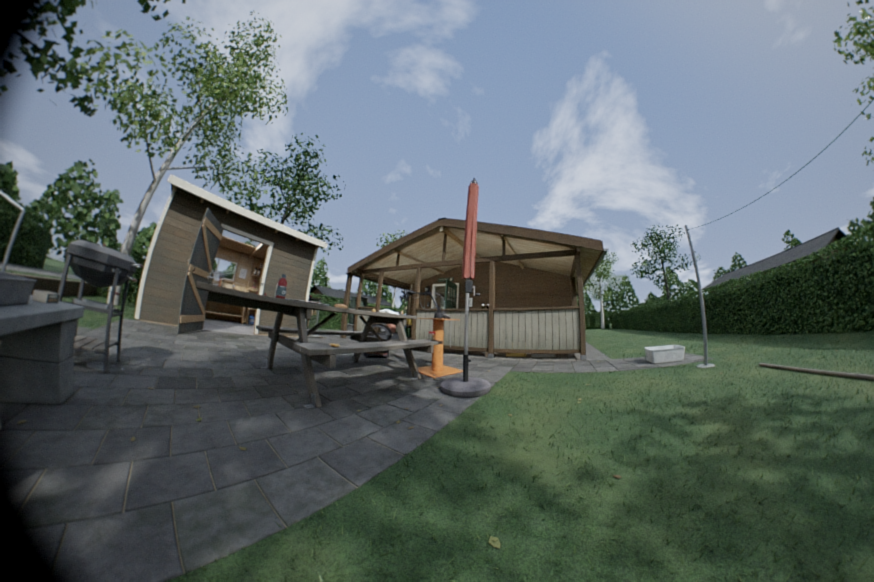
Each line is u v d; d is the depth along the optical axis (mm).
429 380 2066
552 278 6119
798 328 1473
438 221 4585
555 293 5988
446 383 1791
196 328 1304
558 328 3536
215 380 631
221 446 257
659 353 2339
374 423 968
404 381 1926
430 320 4301
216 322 2383
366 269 5270
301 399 975
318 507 283
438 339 2587
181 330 927
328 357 1044
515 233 3951
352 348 1224
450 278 7097
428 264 4634
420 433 948
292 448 495
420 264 4705
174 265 1065
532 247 4447
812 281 1243
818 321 1071
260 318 2715
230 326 2515
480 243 5255
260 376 1050
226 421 395
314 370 1672
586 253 3844
